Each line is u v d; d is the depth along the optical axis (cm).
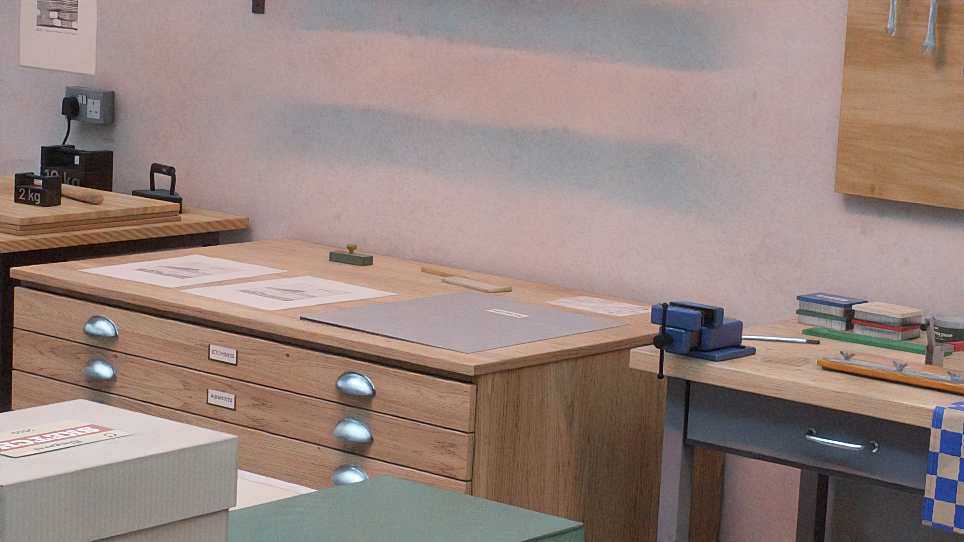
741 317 526.7
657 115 536.1
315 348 531.2
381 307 511.8
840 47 505.7
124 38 641.0
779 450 452.3
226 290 526.7
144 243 595.6
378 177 589.0
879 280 504.5
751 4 518.4
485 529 307.3
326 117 598.1
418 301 521.4
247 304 511.1
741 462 529.8
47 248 572.4
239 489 341.0
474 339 484.4
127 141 643.5
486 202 568.6
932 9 484.7
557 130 553.8
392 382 474.1
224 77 619.0
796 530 511.0
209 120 623.7
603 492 498.9
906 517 505.2
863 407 433.7
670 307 454.1
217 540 258.2
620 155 543.3
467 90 569.3
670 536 469.9
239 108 616.6
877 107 497.7
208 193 626.1
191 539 255.1
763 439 454.4
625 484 504.4
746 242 524.3
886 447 438.0
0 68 673.2
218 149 622.5
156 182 637.9
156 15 632.6
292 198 607.6
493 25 562.9
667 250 537.4
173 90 631.0
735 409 457.7
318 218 602.6
